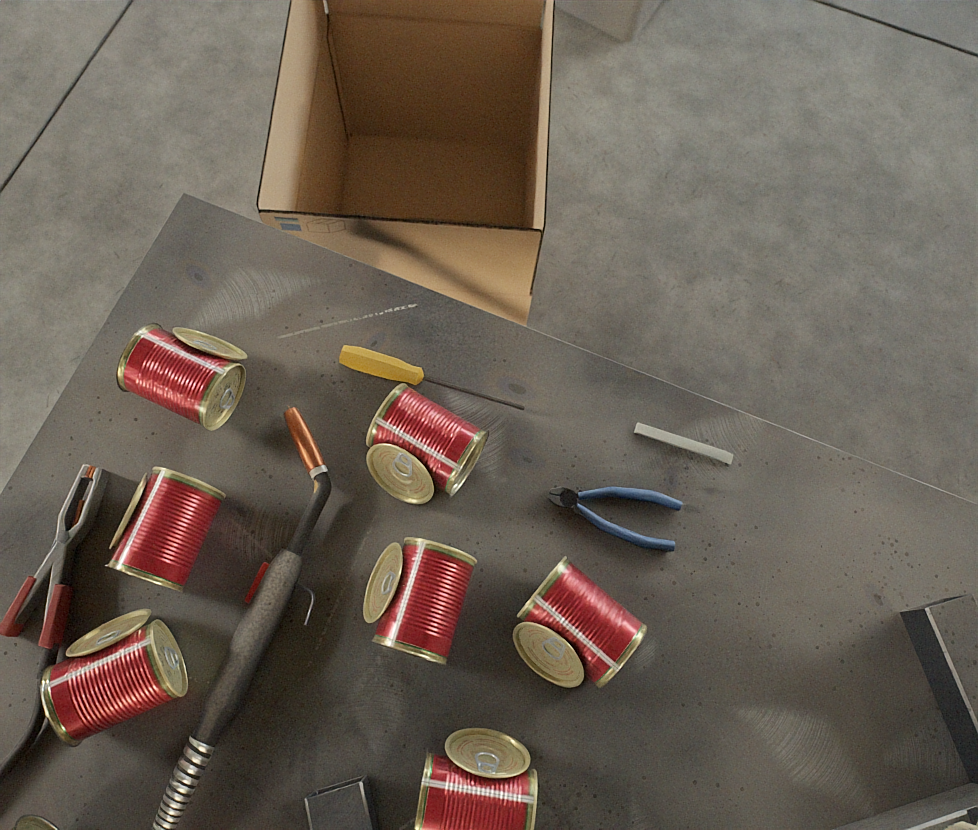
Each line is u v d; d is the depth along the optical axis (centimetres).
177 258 106.1
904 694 92.2
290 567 91.1
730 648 93.1
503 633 92.9
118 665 82.6
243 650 87.9
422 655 83.8
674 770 89.0
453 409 100.9
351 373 101.9
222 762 87.9
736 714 91.0
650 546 95.3
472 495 97.7
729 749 89.8
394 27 166.2
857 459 100.5
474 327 104.4
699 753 89.6
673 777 88.8
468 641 92.5
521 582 94.7
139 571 85.3
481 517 96.9
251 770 87.7
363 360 99.7
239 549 94.9
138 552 85.9
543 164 133.9
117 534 87.7
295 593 93.5
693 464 99.7
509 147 201.1
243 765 87.8
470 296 147.5
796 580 95.7
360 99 188.0
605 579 95.1
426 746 89.0
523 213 193.6
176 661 89.7
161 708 89.3
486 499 97.6
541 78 156.5
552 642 86.9
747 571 95.9
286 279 105.6
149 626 85.6
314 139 160.8
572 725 90.1
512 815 79.4
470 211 195.3
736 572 95.8
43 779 86.8
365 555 95.1
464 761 83.2
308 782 87.5
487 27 164.7
